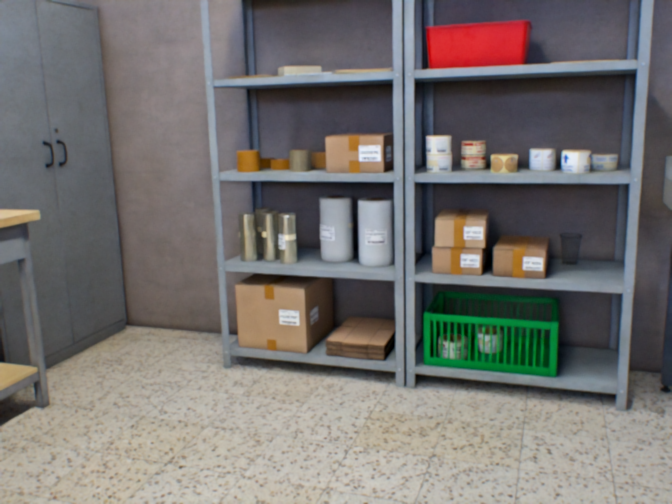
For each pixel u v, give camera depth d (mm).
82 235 3468
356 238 3357
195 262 3690
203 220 3619
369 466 2300
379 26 3106
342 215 3066
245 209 3524
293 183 3406
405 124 2704
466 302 3194
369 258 2985
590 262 2960
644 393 2815
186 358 3367
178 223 3674
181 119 3536
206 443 2492
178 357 3384
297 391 2932
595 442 2420
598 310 3052
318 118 3292
